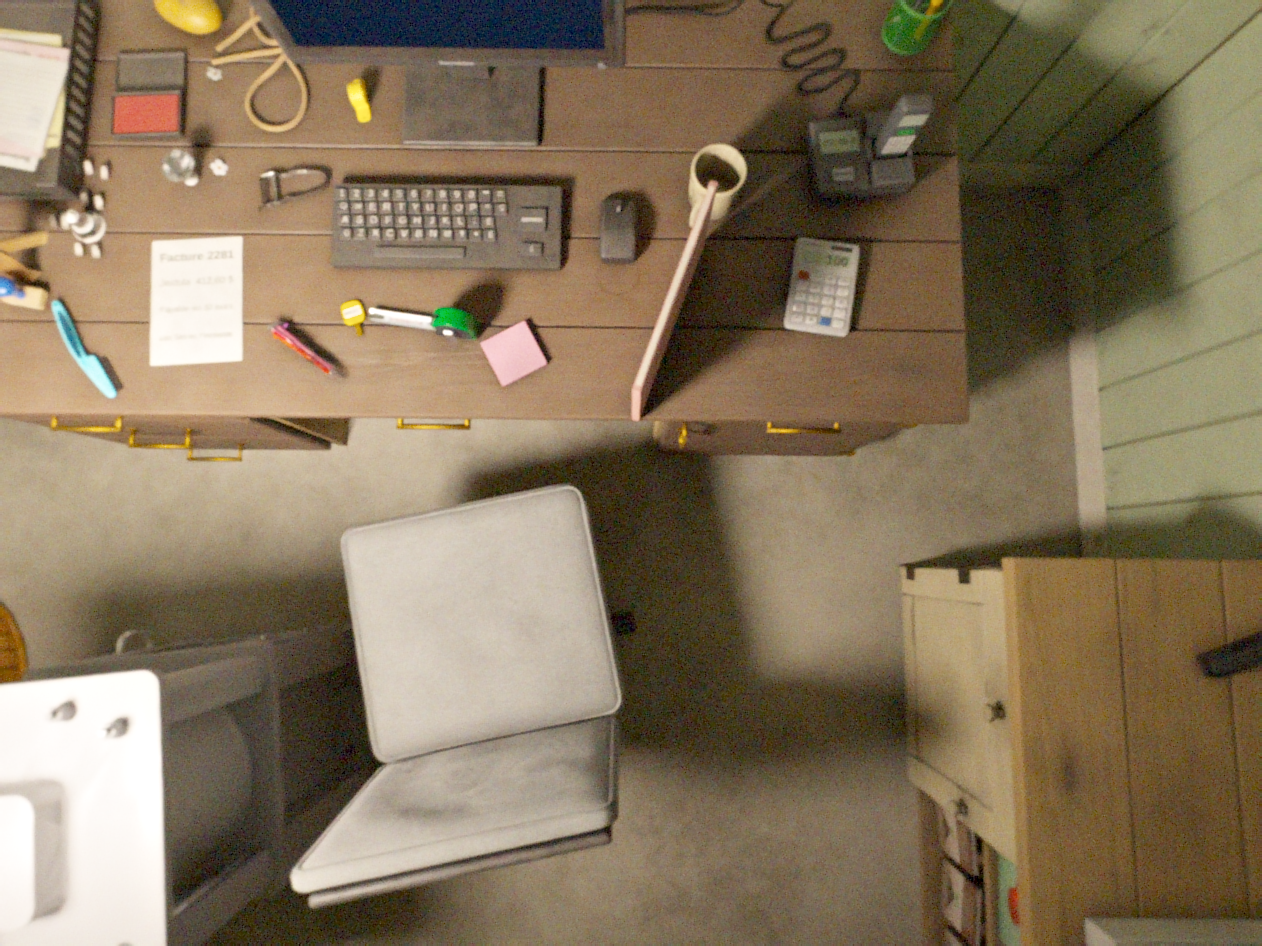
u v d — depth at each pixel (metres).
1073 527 2.006
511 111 1.326
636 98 1.343
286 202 1.317
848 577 1.987
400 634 1.502
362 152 1.328
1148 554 1.748
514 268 1.296
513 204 1.297
